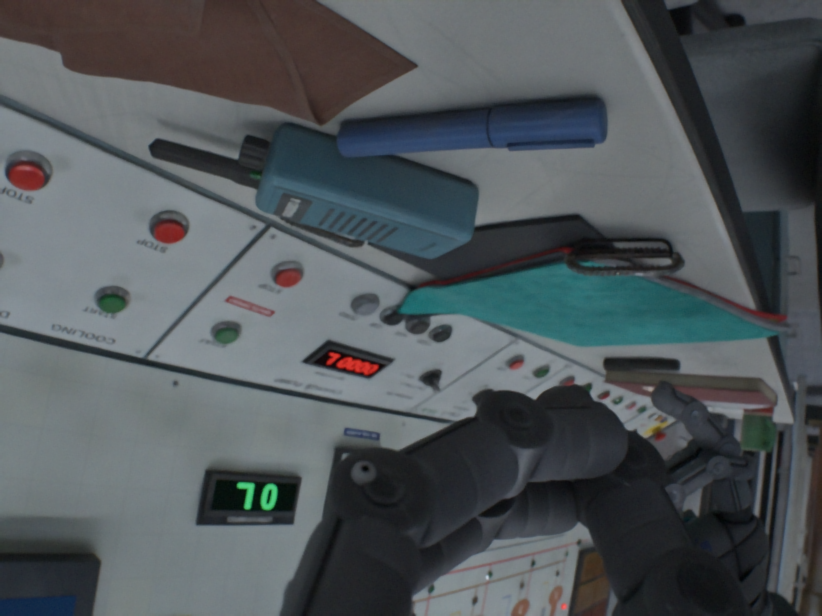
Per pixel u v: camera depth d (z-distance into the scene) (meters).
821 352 3.698
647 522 0.069
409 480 0.059
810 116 0.605
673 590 0.059
